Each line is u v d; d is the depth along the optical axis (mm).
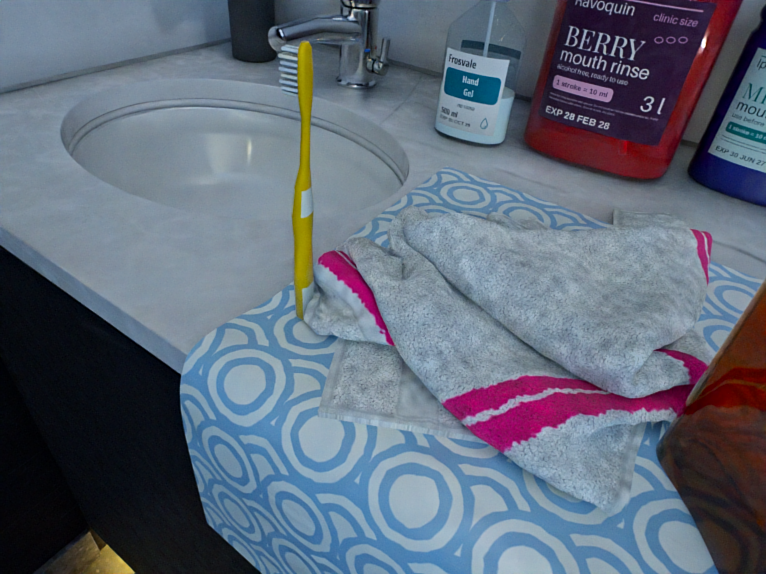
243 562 547
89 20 684
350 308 342
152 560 845
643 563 242
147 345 358
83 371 554
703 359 332
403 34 808
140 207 455
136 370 456
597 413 274
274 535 336
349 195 710
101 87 670
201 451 347
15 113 589
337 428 286
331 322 335
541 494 265
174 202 743
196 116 749
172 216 448
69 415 693
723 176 545
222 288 379
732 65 595
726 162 539
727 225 504
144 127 723
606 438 290
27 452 886
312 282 340
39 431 888
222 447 323
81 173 494
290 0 898
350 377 310
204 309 360
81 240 412
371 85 738
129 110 703
